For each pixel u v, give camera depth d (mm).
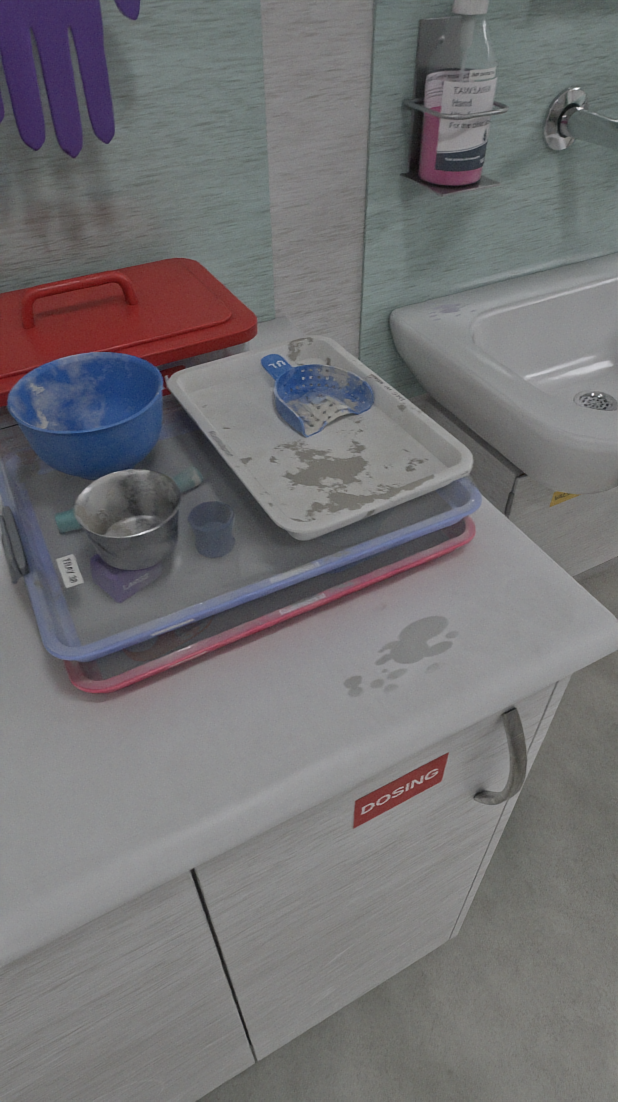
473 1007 1096
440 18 748
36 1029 508
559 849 1273
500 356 1001
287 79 722
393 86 773
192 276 712
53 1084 602
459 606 537
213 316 646
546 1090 1020
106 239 730
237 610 529
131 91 658
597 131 851
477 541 589
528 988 1114
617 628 524
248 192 770
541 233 1009
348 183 826
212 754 447
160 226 748
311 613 532
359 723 463
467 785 628
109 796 427
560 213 1003
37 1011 489
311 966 764
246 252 813
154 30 636
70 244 716
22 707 473
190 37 653
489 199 929
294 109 744
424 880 764
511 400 795
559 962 1140
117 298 675
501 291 1003
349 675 491
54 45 554
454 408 981
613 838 1287
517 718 556
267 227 806
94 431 464
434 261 950
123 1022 588
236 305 672
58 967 460
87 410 558
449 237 937
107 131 608
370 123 788
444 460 529
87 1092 663
